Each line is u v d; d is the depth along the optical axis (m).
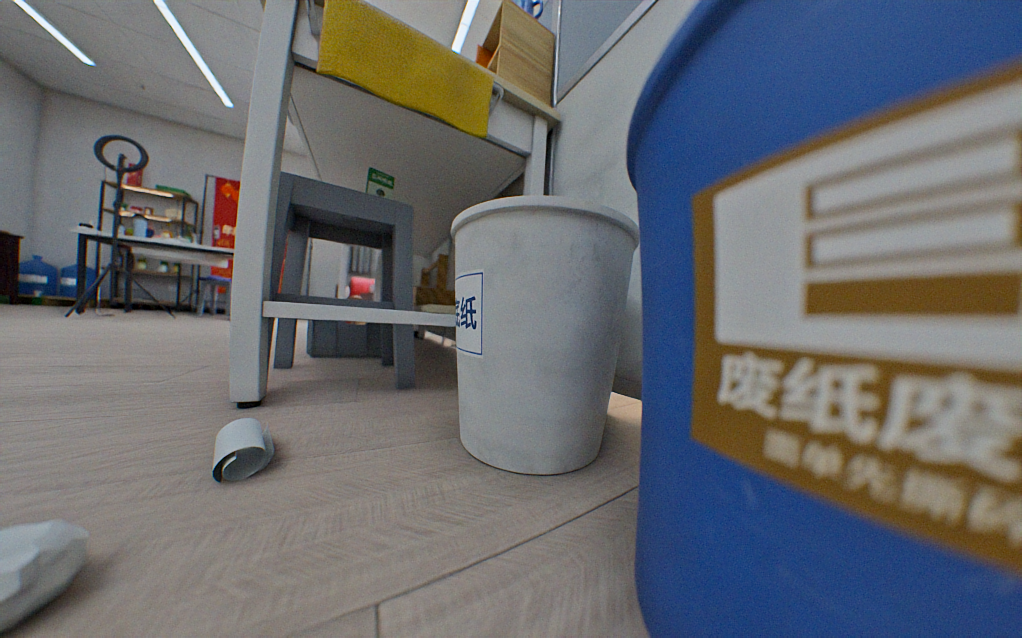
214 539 0.154
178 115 2.927
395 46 0.381
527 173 0.645
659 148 0.114
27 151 2.352
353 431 0.343
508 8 0.593
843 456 0.056
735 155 0.077
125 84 2.440
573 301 0.257
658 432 0.123
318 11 0.385
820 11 0.054
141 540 0.144
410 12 1.865
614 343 0.298
